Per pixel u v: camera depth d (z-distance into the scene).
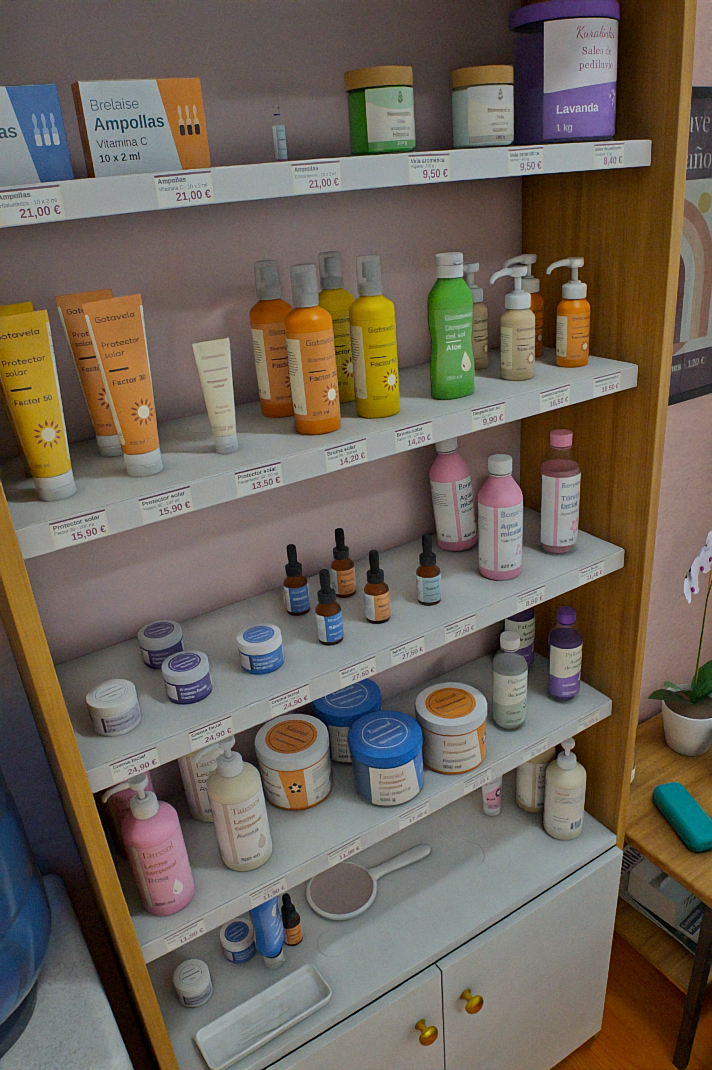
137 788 0.911
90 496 0.756
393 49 0.970
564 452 1.230
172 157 0.720
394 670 1.335
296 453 0.826
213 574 1.087
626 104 0.953
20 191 0.607
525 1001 1.384
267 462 0.808
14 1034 0.824
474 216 1.117
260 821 1.012
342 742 1.186
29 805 1.073
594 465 1.183
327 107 0.952
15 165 0.658
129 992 1.083
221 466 0.805
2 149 0.649
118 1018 1.292
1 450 0.886
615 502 1.168
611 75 0.889
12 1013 0.840
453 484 1.161
